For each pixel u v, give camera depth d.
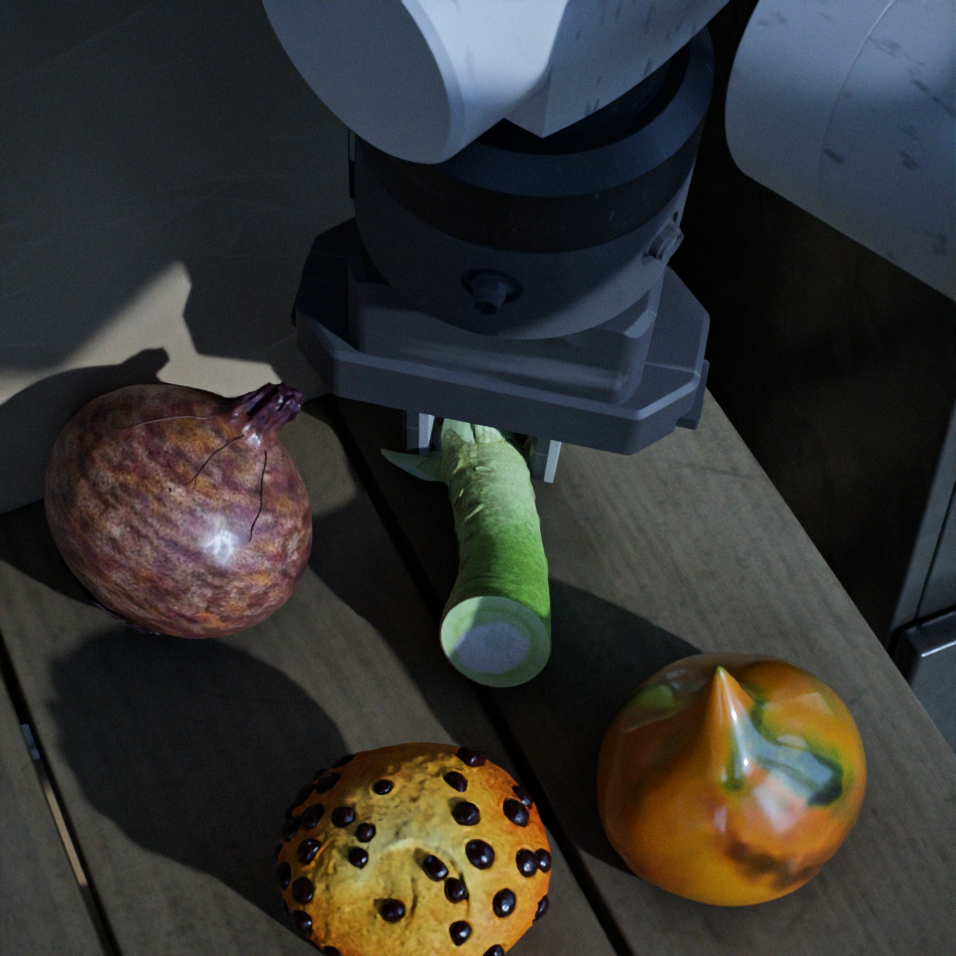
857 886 0.593
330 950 0.533
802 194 0.400
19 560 0.665
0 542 0.670
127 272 0.628
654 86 0.485
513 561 0.631
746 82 0.392
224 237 0.637
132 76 0.574
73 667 0.639
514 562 0.631
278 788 0.612
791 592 0.662
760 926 0.584
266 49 0.591
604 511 0.683
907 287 0.719
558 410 0.600
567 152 0.480
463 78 0.413
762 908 0.588
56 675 0.636
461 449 0.661
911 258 0.386
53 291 0.618
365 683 0.637
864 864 0.597
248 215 0.635
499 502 0.650
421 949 0.527
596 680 0.639
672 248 0.531
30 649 0.643
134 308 0.640
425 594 0.673
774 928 0.583
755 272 0.832
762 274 0.827
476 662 0.627
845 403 0.793
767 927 0.584
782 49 0.385
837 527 0.833
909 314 0.724
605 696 0.635
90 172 0.592
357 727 0.627
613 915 0.587
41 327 0.626
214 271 0.646
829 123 0.381
